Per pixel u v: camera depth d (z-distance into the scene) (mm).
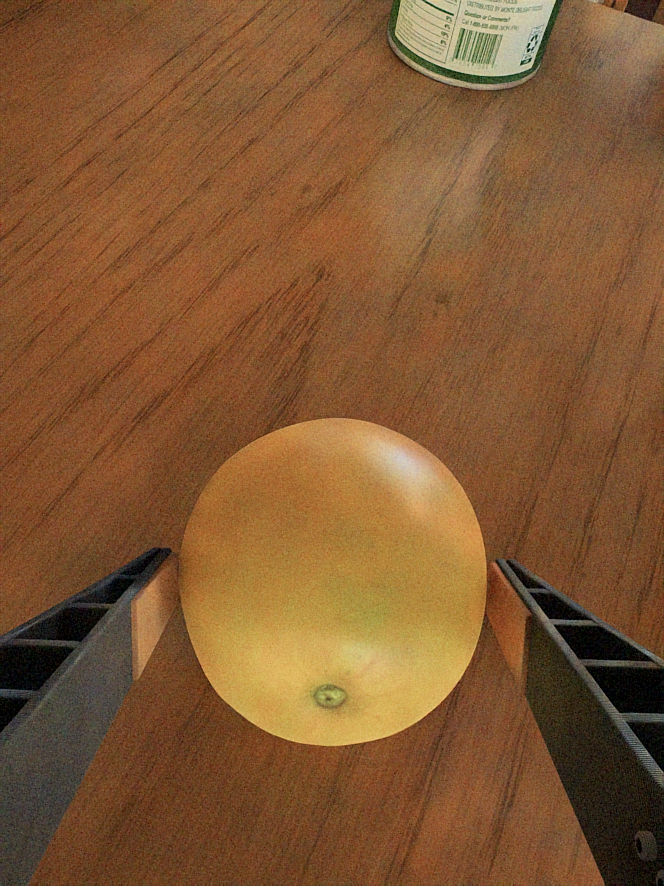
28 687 104
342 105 312
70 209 258
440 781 168
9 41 310
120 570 137
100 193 264
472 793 167
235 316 239
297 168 285
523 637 122
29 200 258
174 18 335
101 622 111
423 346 241
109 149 279
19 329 226
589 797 92
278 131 297
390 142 302
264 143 292
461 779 169
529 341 248
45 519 192
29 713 84
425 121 313
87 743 103
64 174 268
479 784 169
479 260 268
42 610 179
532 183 297
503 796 168
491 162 302
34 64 303
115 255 248
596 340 252
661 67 362
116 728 166
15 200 257
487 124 317
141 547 191
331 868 156
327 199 277
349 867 156
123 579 133
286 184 279
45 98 292
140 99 298
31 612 179
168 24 332
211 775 163
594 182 303
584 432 229
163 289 242
